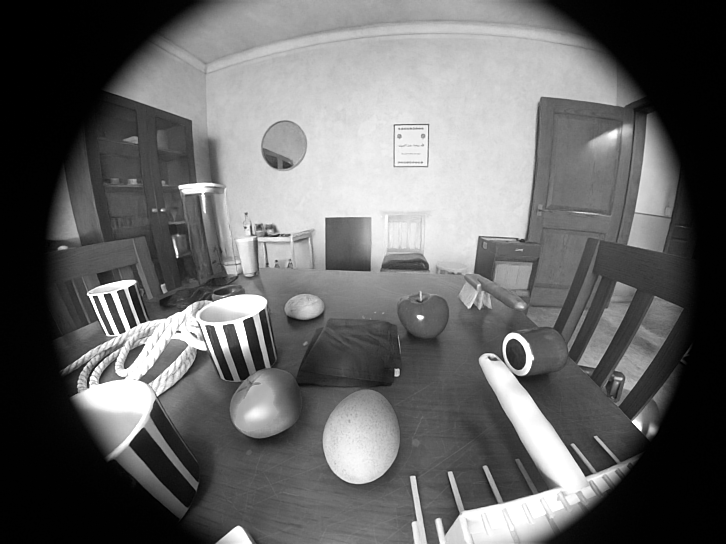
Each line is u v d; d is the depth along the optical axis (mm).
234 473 130
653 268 258
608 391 549
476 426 174
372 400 151
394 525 104
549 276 1900
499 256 1630
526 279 1638
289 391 164
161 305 413
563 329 442
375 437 123
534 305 2015
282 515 107
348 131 1921
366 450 117
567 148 1535
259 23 1389
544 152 1598
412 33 1544
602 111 1348
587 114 1395
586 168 1538
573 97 1498
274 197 2223
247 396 153
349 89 1793
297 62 1756
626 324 299
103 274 1104
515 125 1684
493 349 287
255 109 1952
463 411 192
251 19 1328
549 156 1596
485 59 1537
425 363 267
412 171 1959
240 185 2233
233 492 116
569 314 430
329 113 1888
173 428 114
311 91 1838
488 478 125
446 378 239
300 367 253
